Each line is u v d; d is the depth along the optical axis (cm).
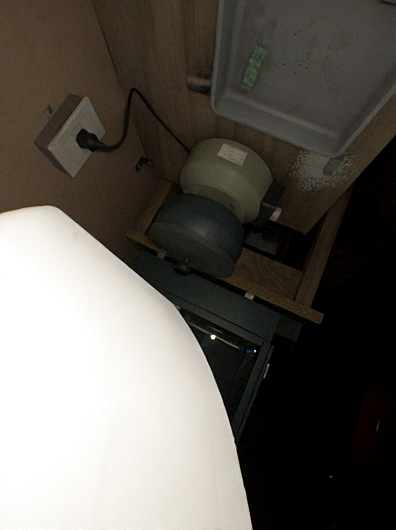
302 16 26.7
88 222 58.0
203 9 30.5
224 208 43.9
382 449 161.7
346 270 193.4
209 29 32.1
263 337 63.4
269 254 162.8
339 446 495.2
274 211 48.8
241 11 28.7
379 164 103.0
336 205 71.8
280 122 37.7
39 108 36.9
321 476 483.7
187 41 34.7
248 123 38.1
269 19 28.2
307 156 42.7
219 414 6.5
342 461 487.7
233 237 43.9
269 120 37.8
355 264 179.7
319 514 361.0
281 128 37.5
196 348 7.8
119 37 38.9
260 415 522.7
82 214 55.0
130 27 36.7
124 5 34.3
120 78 46.2
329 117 34.8
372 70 28.0
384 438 163.9
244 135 44.8
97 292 5.1
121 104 52.2
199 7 30.5
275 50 30.6
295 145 41.8
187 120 47.9
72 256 5.2
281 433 510.1
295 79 32.5
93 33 39.9
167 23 33.8
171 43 36.0
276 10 27.2
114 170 59.0
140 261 72.4
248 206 48.5
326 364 437.0
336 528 321.1
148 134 57.2
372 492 467.1
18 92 33.4
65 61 37.6
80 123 40.0
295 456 492.1
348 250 168.2
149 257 72.5
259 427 516.5
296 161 44.7
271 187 48.7
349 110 32.8
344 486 476.2
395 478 144.8
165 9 32.4
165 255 71.9
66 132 38.3
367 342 343.2
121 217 70.5
